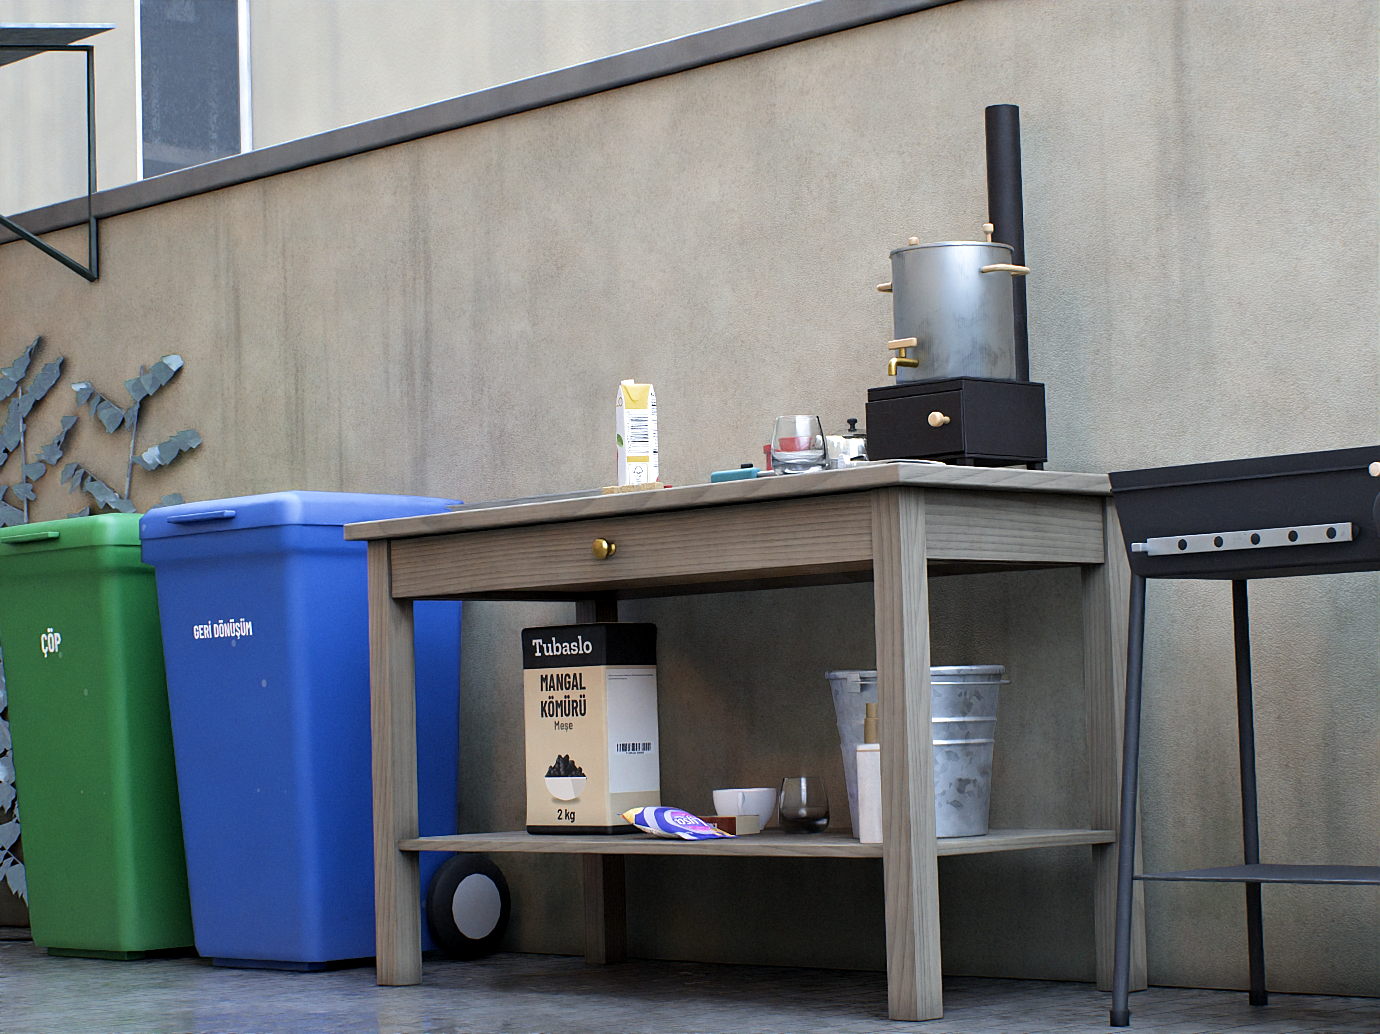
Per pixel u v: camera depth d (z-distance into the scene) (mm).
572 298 5695
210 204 6561
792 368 5271
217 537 5520
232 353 6486
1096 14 4805
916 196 5072
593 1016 4467
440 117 5964
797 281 5268
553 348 5730
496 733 5819
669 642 5477
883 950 5079
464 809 5883
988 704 4550
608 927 5434
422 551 5077
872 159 5147
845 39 5201
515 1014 4534
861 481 4306
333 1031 4361
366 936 5503
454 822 5668
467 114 5904
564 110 5726
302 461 6294
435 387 5983
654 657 5120
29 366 7076
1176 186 4681
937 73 5046
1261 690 4540
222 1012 4712
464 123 5921
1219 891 4586
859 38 5177
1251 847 4331
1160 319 4696
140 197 6723
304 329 6302
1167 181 4694
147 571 5873
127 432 6770
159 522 5635
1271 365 4544
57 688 5958
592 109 5669
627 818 4805
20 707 6059
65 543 5876
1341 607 4442
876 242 5135
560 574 4822
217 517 5475
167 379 6623
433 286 5997
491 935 5660
